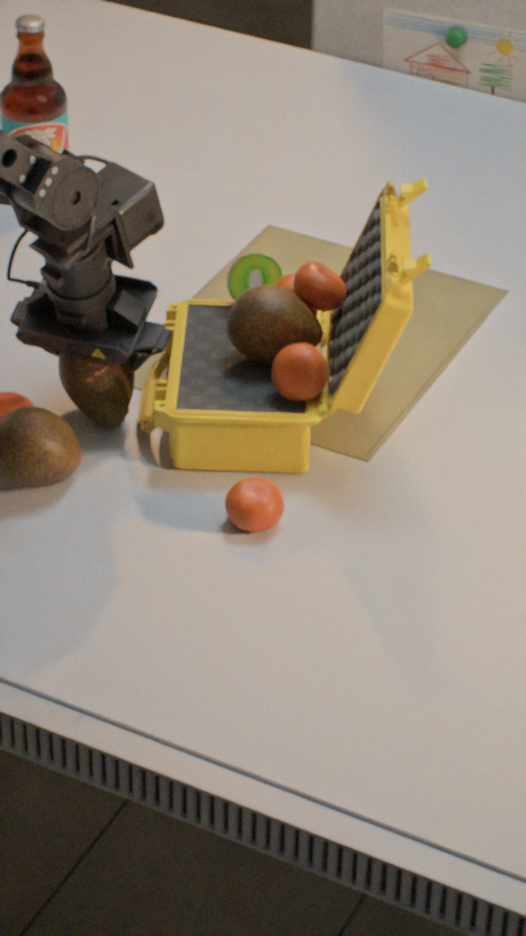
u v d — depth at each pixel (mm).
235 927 2539
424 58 2814
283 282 2087
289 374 1986
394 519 1976
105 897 2573
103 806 2696
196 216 2421
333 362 2017
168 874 2605
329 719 1758
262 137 2578
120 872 2606
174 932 2531
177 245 2368
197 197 2456
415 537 1955
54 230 1933
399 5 2791
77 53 2754
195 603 1874
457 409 2121
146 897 2575
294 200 2455
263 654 1821
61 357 2067
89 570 1908
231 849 2640
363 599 1882
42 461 1954
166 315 2134
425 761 1720
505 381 2163
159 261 2340
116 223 1947
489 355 2201
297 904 2570
